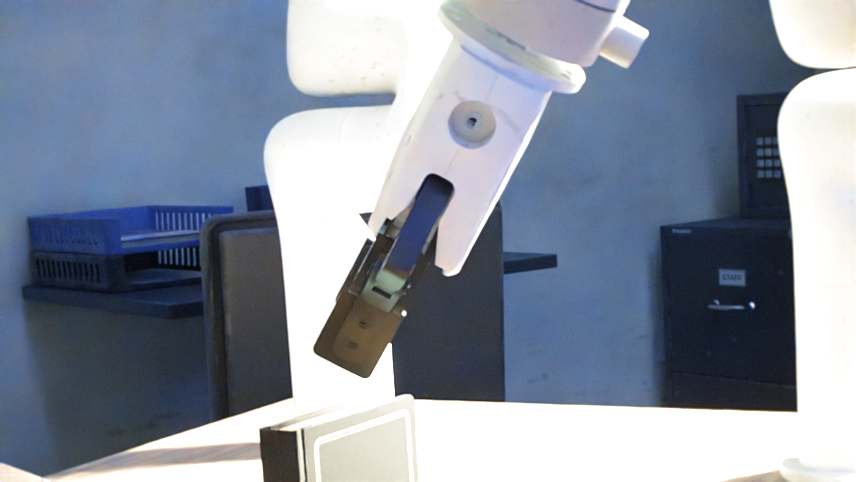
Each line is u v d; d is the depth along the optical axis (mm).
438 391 2202
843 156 1204
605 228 3871
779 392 3670
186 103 3206
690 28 3965
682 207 4009
